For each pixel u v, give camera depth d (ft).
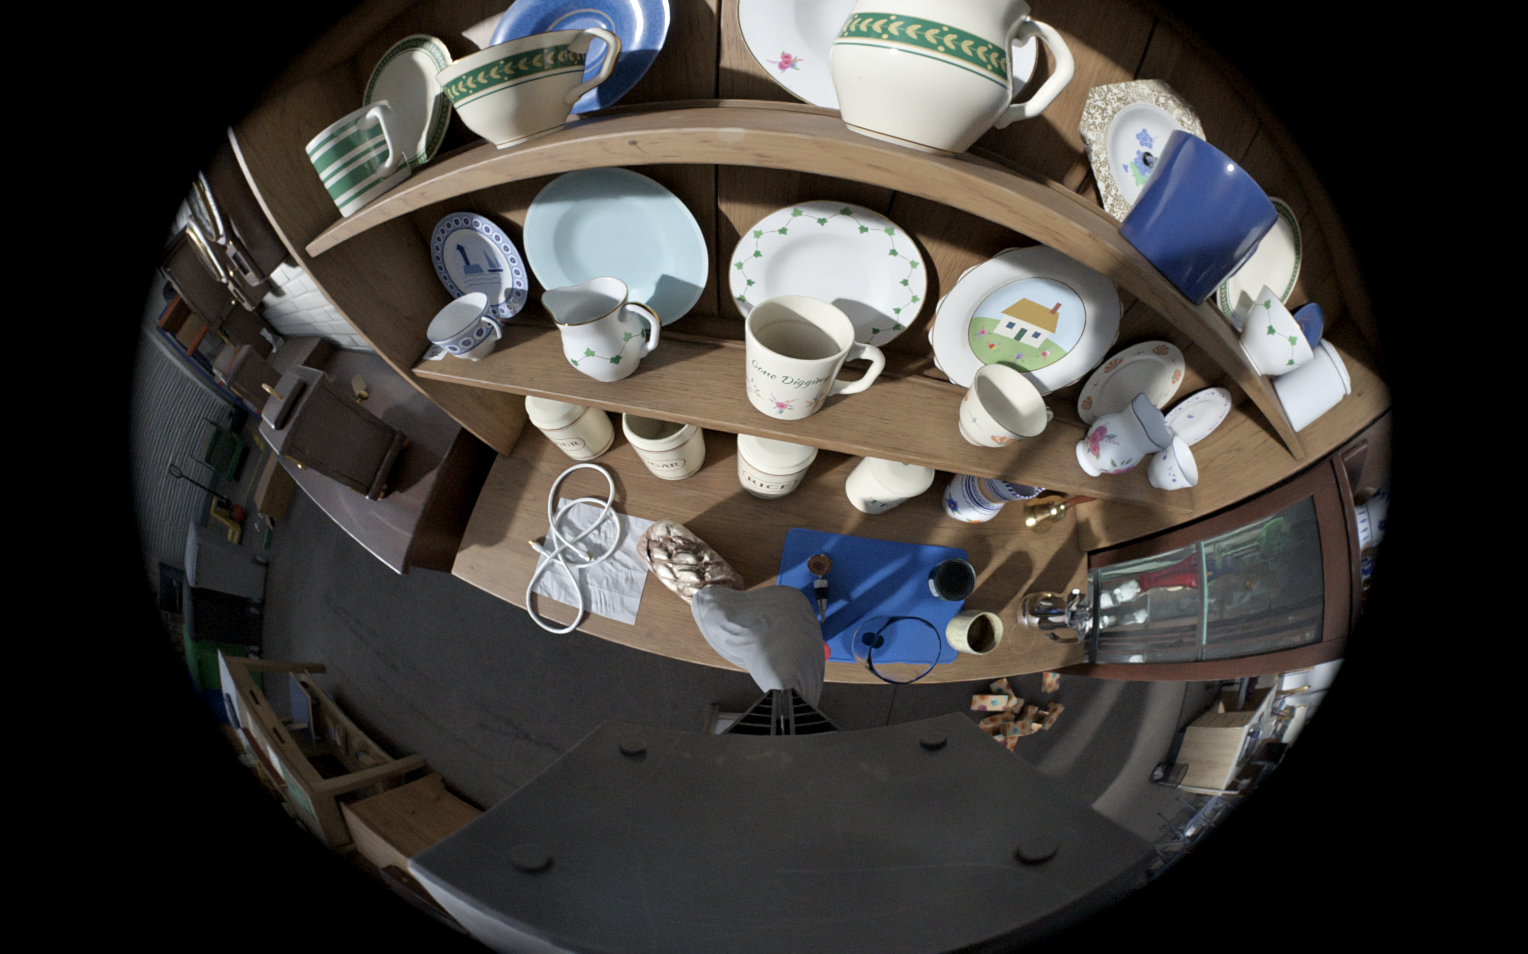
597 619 1.562
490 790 2.027
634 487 1.951
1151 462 1.018
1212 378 0.687
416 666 2.931
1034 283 0.759
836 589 1.728
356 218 0.329
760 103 0.423
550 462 1.984
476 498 2.026
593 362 0.912
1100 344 0.800
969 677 1.456
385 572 3.602
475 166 0.309
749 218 0.837
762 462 1.511
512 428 1.966
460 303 1.002
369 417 1.279
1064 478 0.997
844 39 0.190
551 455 2.007
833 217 0.752
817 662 0.685
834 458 2.120
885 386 1.129
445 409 1.363
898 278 0.871
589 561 1.712
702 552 1.499
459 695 2.897
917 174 0.305
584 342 0.855
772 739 0.192
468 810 1.416
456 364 1.089
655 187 0.706
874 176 0.323
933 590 1.680
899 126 0.282
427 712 2.534
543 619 3.807
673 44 0.352
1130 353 0.789
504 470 1.927
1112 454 0.845
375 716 2.033
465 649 3.331
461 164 0.328
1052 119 0.330
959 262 0.816
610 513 1.859
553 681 3.367
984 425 0.884
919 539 1.889
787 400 0.924
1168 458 0.883
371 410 1.745
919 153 0.300
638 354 0.999
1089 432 0.964
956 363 1.071
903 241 0.767
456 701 2.824
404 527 1.384
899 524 1.931
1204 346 0.303
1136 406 0.815
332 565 3.301
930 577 1.731
